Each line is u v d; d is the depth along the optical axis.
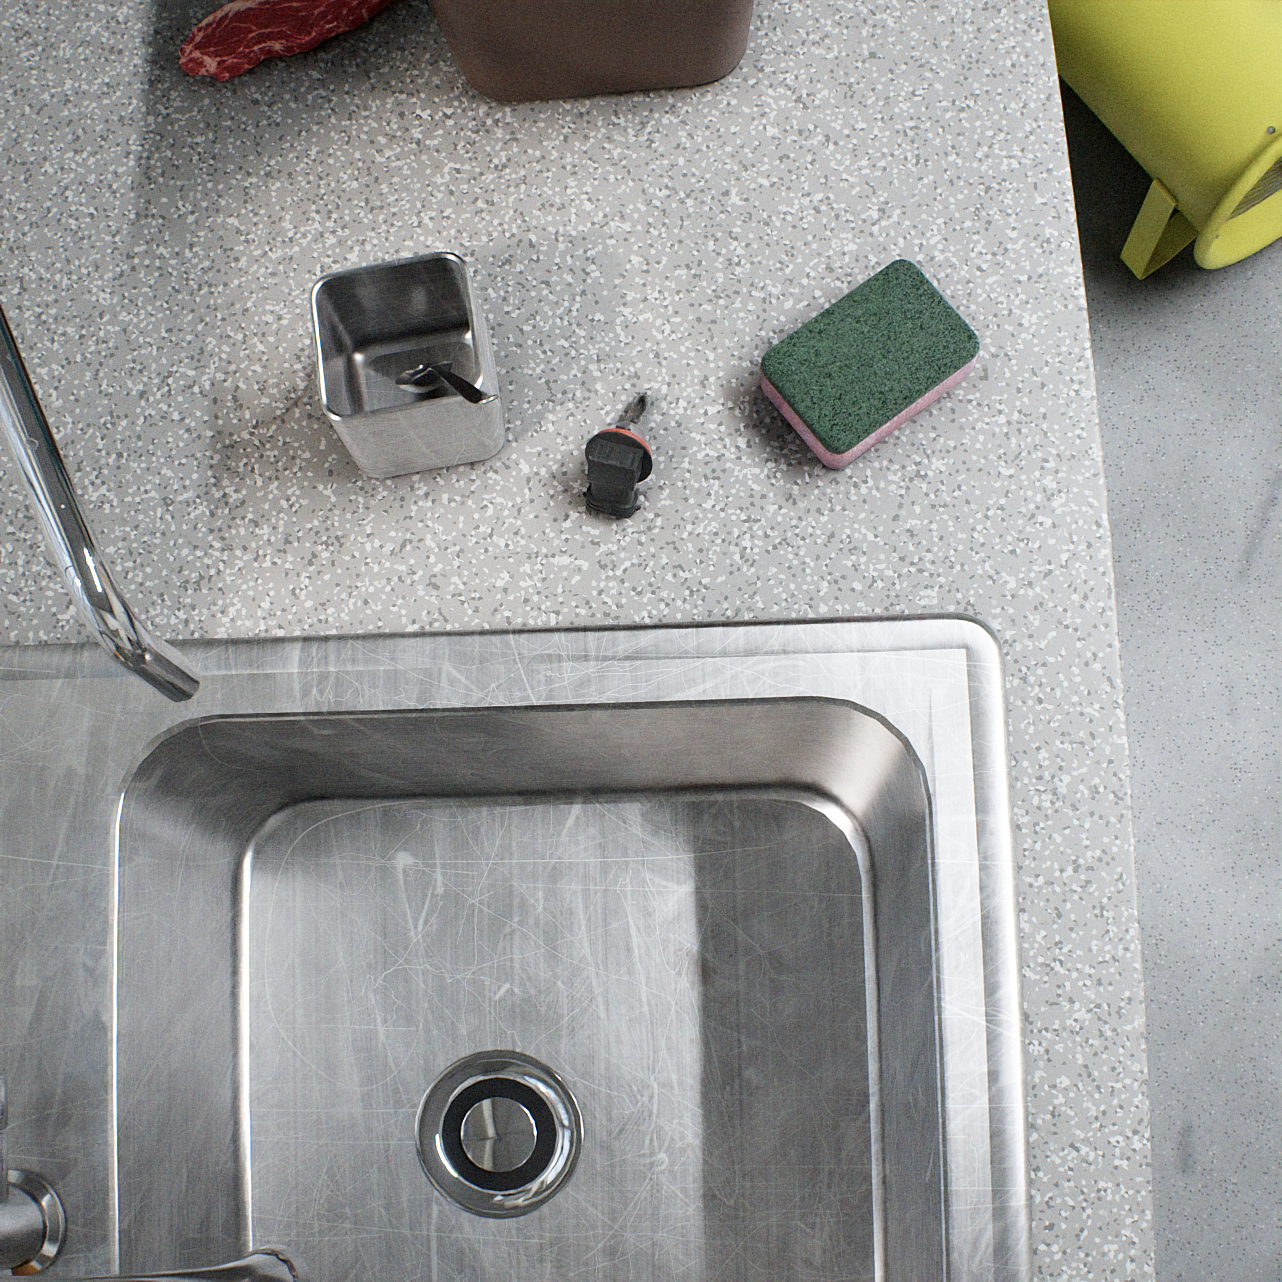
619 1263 0.930
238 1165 0.946
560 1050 0.958
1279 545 1.765
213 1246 0.898
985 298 0.867
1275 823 1.700
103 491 0.863
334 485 0.859
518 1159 0.942
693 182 0.888
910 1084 0.853
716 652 0.828
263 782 0.944
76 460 0.868
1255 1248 1.605
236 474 0.862
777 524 0.844
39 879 0.817
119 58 0.922
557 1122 0.949
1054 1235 0.763
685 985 0.964
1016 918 0.794
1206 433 1.796
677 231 0.882
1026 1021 0.786
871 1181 0.935
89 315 0.886
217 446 0.866
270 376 0.873
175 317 0.884
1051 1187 0.768
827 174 0.886
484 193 0.892
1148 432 1.799
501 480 0.855
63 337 0.884
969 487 0.845
